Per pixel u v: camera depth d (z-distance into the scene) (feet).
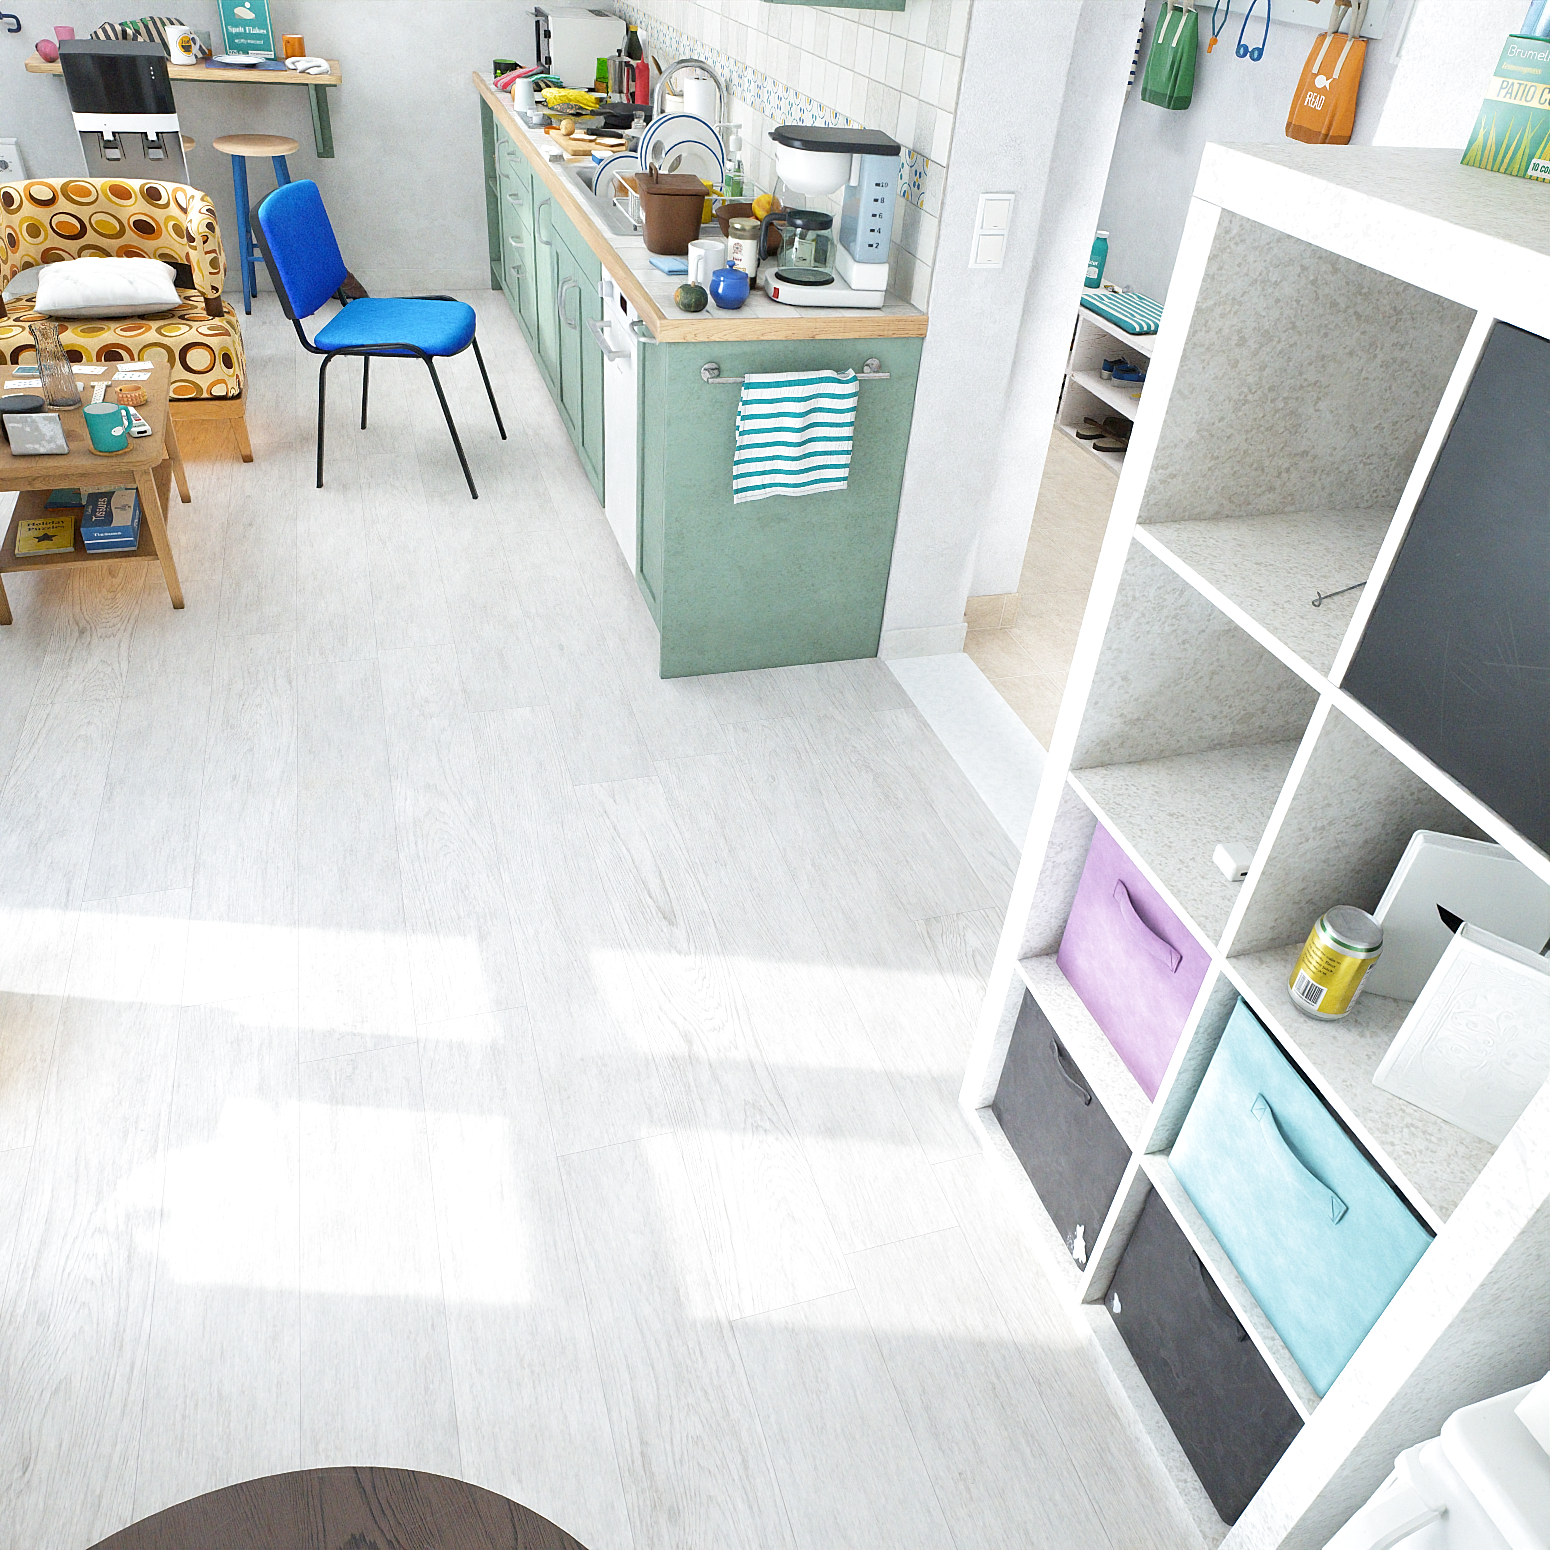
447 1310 5.600
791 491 9.122
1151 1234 5.179
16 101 15.609
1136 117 15.032
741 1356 5.530
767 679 10.210
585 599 11.077
